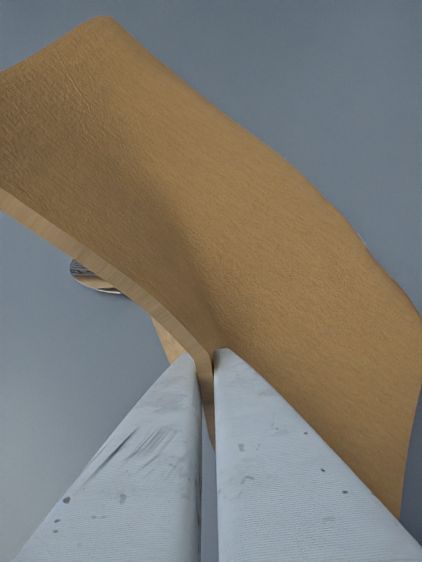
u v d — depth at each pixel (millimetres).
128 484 70
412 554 52
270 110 326
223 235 173
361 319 196
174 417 88
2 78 123
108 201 119
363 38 370
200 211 172
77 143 132
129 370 230
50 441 213
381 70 350
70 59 161
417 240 273
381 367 193
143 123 173
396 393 194
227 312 157
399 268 263
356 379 184
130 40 204
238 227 179
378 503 61
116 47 188
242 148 203
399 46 366
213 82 340
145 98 183
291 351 169
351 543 54
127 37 204
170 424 86
